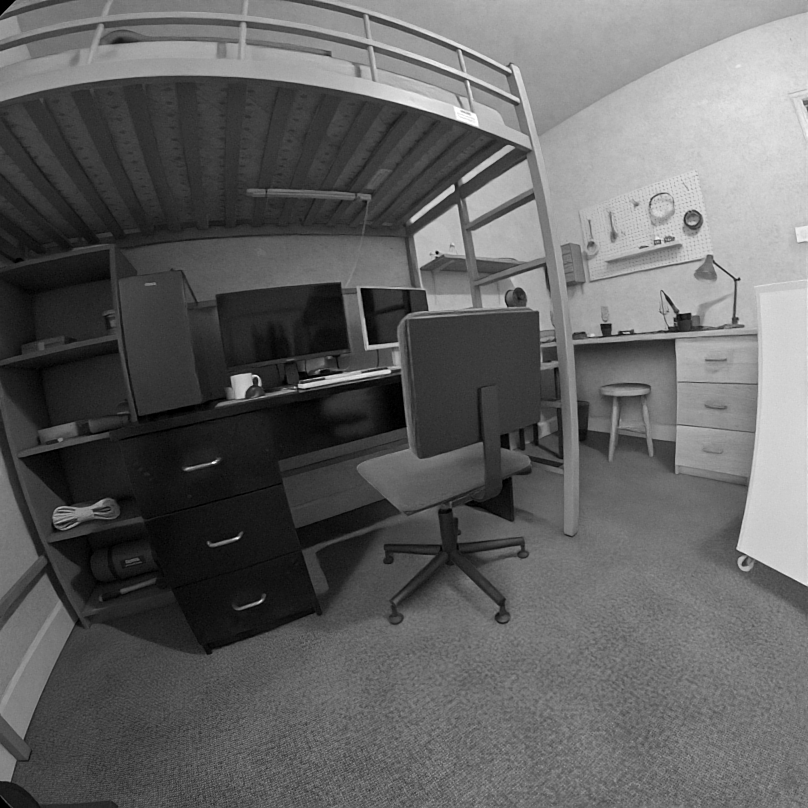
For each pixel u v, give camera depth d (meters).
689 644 0.577
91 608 0.812
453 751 0.484
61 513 0.869
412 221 1.824
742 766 0.254
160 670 0.677
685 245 1.561
